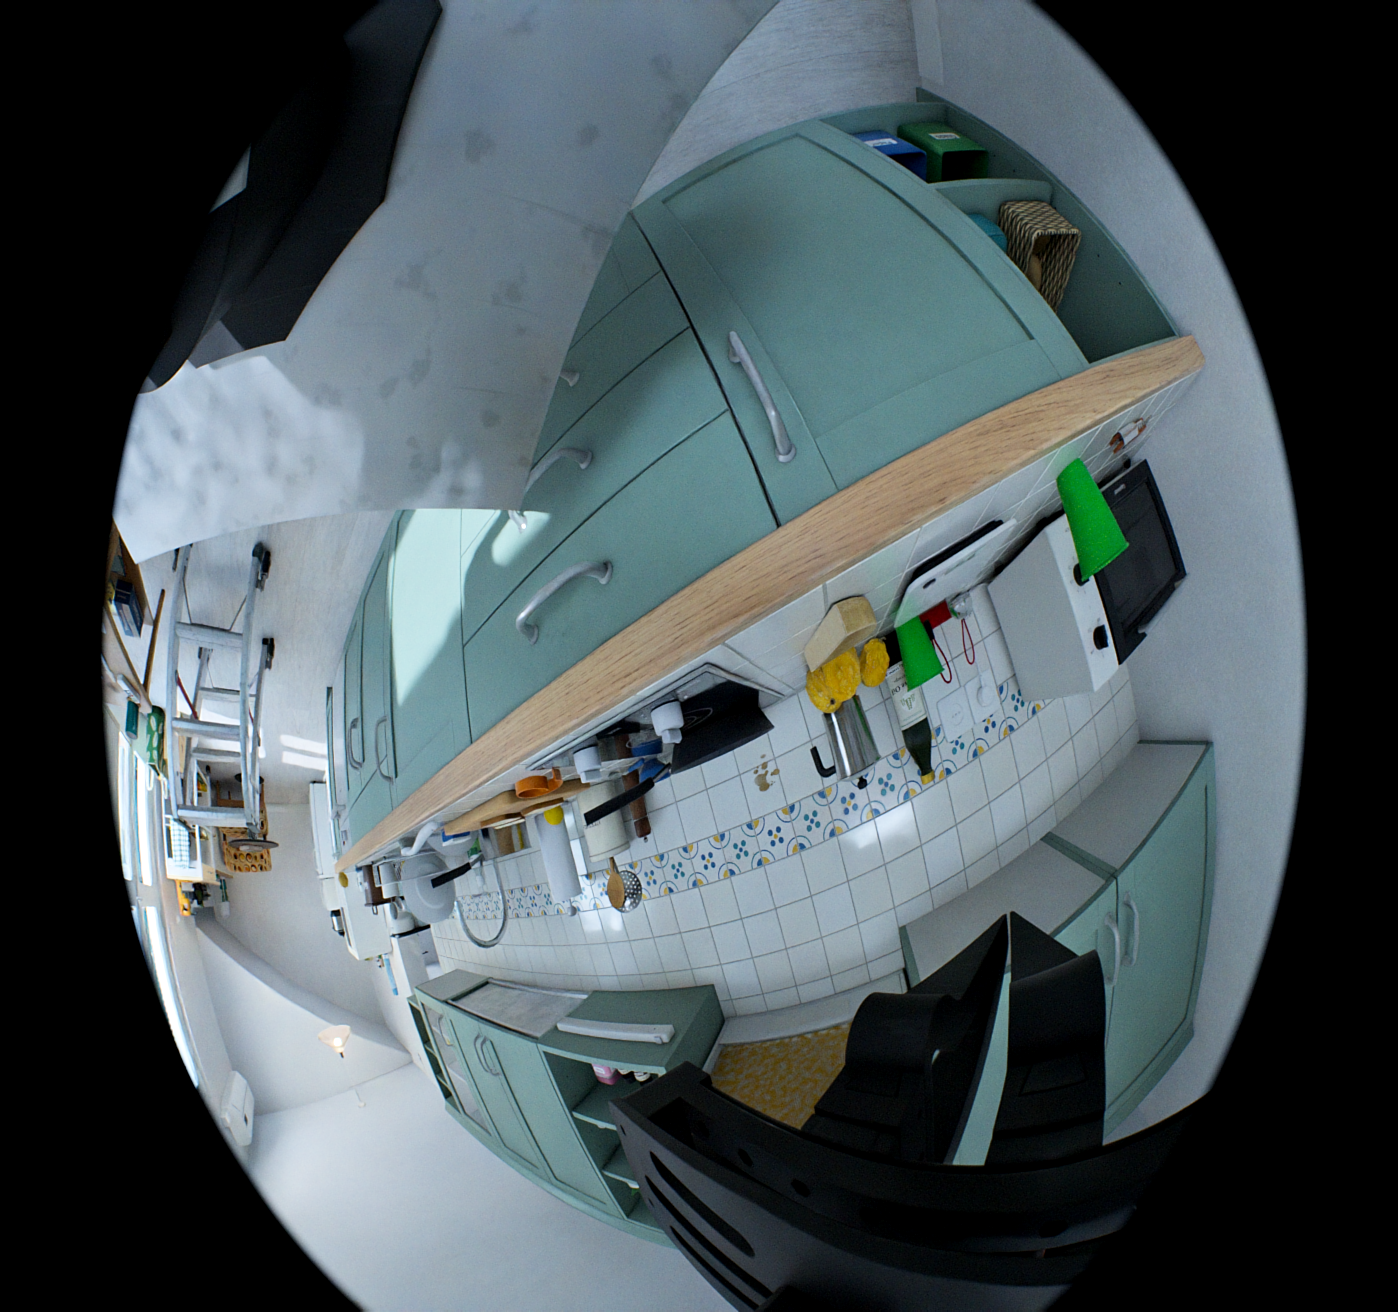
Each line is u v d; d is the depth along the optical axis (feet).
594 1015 2.719
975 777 2.156
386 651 2.213
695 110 1.209
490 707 1.438
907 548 0.929
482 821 1.958
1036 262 0.943
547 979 3.566
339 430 0.399
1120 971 0.660
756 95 1.133
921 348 0.871
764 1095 1.637
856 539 0.828
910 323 0.889
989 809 2.074
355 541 2.763
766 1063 1.940
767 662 1.466
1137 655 1.366
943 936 1.800
